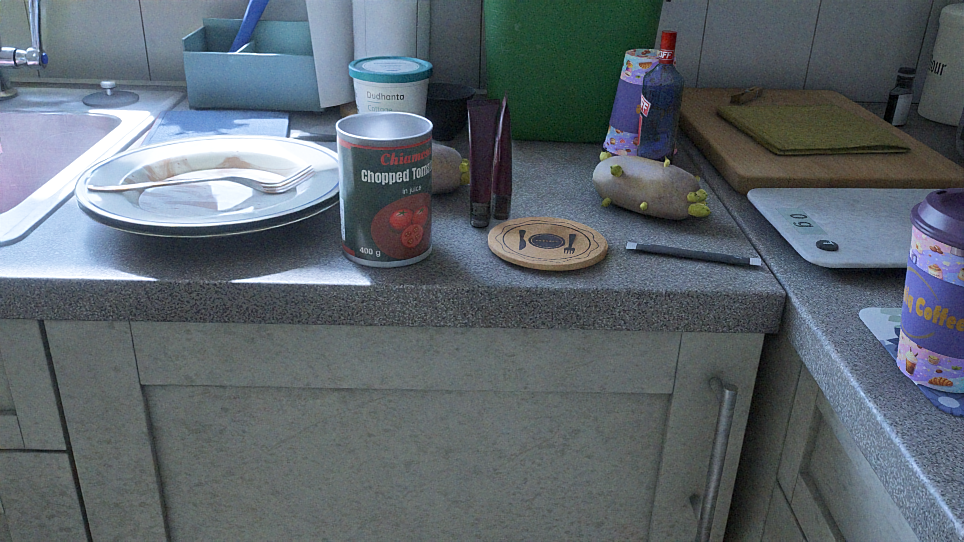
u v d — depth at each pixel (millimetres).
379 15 993
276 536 816
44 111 1053
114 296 667
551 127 999
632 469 786
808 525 684
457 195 844
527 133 1004
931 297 529
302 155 845
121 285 663
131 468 768
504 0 932
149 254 703
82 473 770
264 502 797
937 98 1129
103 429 749
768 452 774
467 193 850
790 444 724
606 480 792
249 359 720
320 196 741
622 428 766
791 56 1185
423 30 1027
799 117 1018
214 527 810
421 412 755
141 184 755
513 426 763
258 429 761
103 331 706
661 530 809
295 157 843
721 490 789
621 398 752
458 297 672
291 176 812
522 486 793
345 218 691
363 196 668
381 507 802
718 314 682
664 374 732
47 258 690
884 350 599
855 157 920
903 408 536
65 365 720
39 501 783
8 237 715
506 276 686
